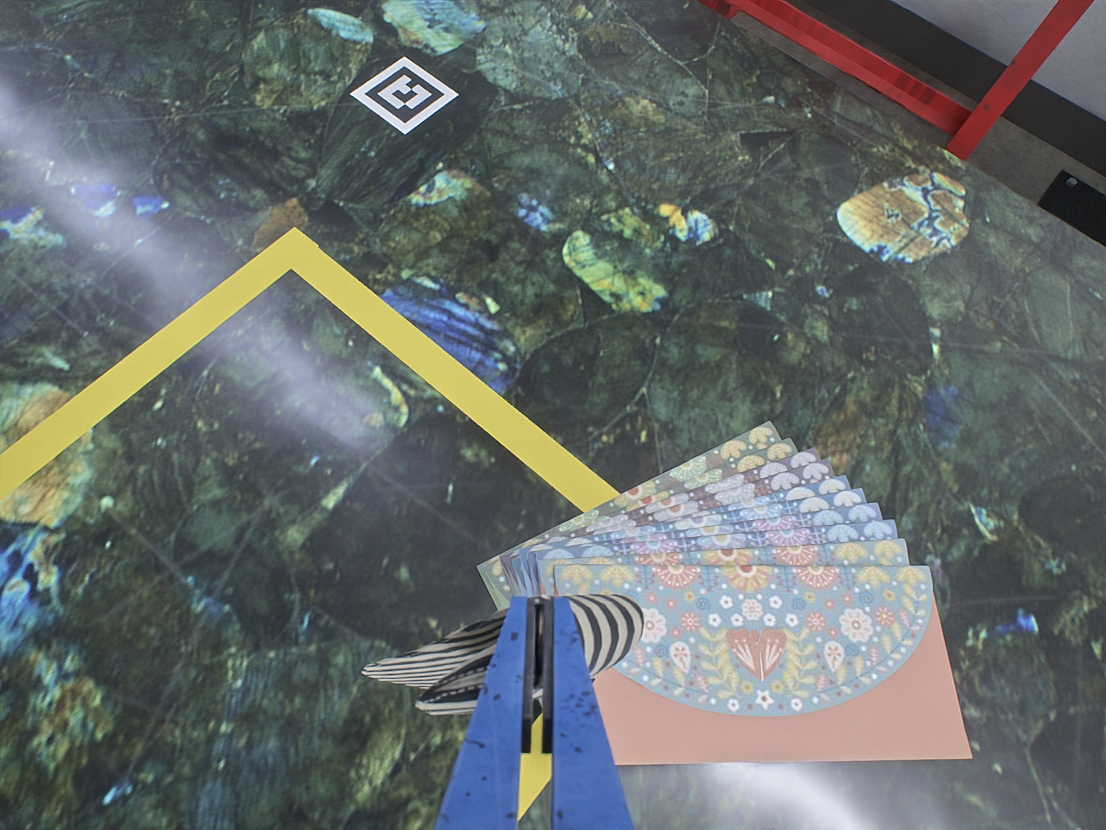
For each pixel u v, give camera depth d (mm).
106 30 490
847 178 489
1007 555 386
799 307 441
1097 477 410
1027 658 364
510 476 381
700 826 320
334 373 397
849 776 334
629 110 498
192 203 436
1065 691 358
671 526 359
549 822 316
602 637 191
